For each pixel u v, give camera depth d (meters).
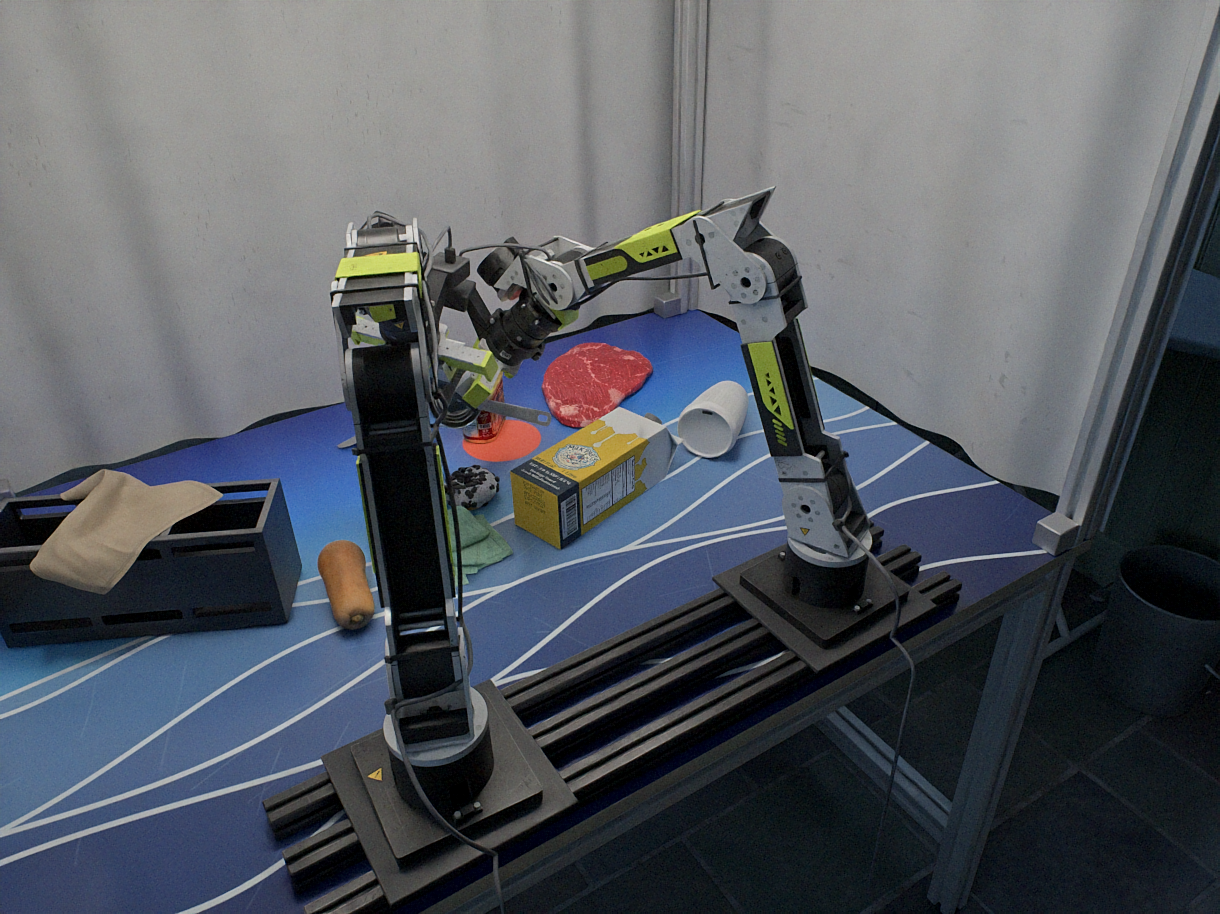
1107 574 2.461
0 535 1.112
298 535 1.302
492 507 1.348
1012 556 1.240
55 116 1.223
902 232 1.417
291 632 1.143
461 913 0.899
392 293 0.755
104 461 1.456
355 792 0.908
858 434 1.494
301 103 1.364
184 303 1.396
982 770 1.515
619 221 1.777
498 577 1.221
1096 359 1.228
